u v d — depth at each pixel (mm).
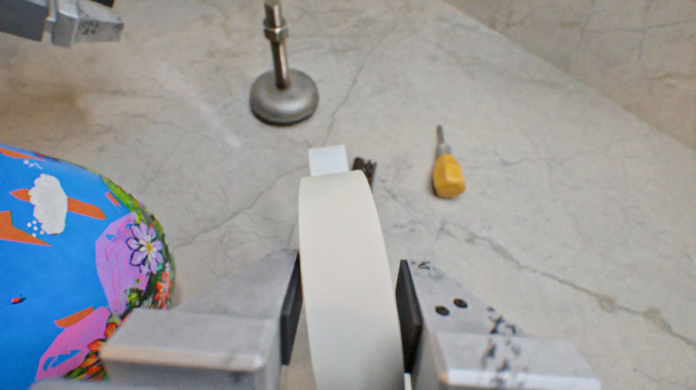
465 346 61
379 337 75
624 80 381
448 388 55
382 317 75
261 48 407
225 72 379
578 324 255
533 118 376
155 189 291
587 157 350
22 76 353
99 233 140
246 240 272
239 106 352
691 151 367
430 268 92
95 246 137
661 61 345
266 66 390
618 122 384
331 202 91
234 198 292
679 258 293
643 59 356
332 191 96
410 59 417
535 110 384
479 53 435
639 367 241
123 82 359
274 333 62
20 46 378
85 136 316
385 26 453
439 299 79
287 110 323
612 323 257
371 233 83
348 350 75
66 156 302
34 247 115
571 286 271
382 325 75
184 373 56
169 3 445
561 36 406
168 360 55
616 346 248
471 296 81
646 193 330
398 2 489
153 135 323
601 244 294
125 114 334
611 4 350
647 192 330
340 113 357
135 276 155
